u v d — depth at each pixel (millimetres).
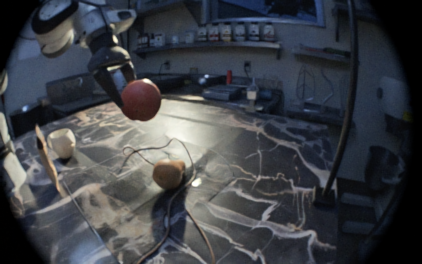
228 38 1586
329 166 485
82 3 246
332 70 1319
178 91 1569
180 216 348
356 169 1424
